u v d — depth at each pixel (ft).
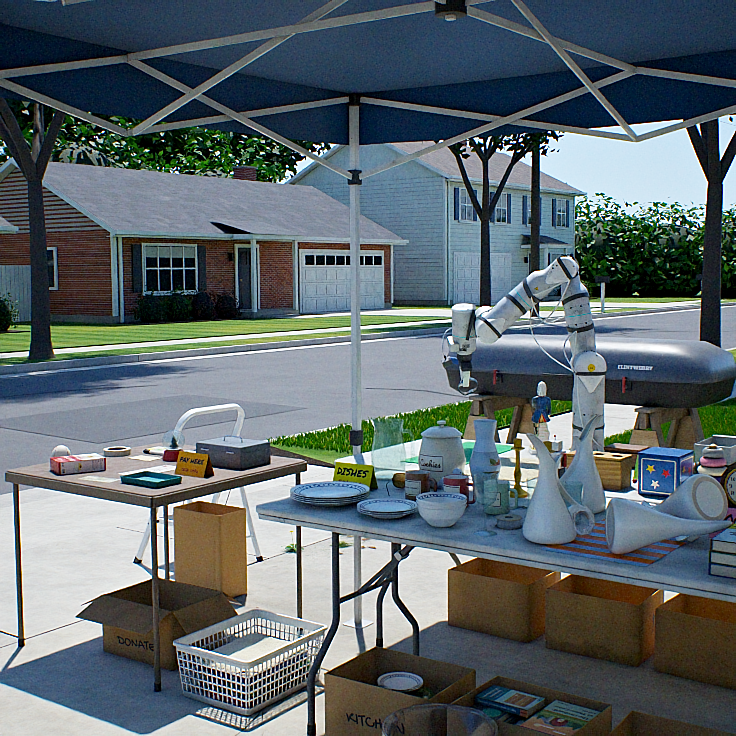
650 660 13.304
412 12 8.849
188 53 11.551
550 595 13.669
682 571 8.640
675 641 12.753
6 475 13.720
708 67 11.431
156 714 11.783
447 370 21.512
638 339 20.082
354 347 14.381
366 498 11.506
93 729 11.407
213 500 18.729
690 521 9.052
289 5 11.091
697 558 9.025
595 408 13.692
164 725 11.495
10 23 9.933
